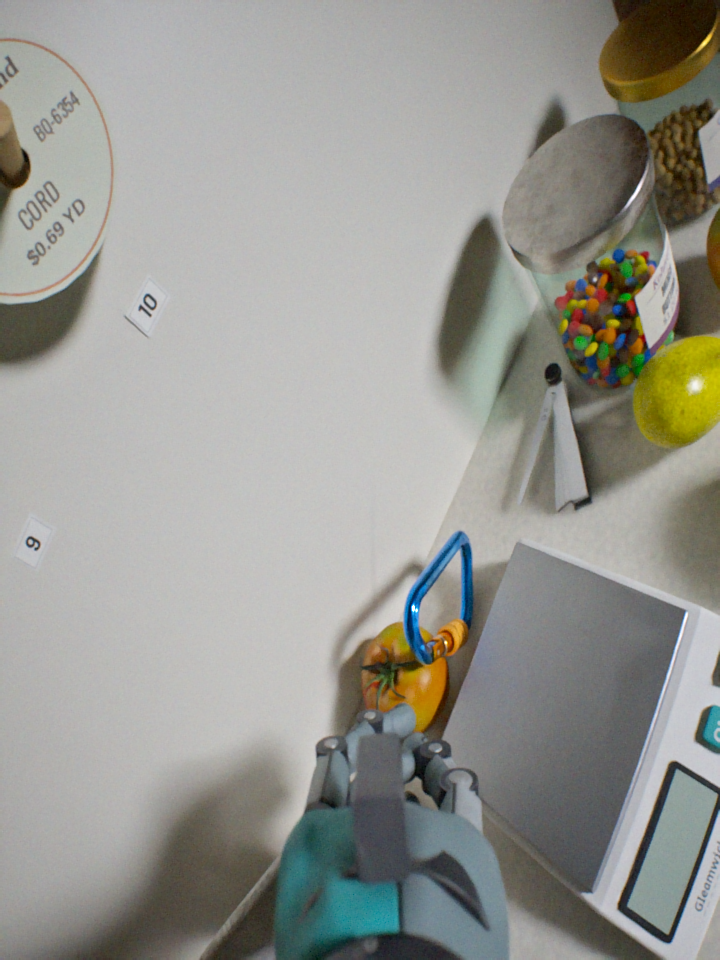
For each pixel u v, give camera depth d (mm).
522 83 386
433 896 122
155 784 314
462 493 432
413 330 369
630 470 333
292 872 143
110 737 288
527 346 444
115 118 222
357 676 410
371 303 341
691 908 203
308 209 297
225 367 287
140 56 222
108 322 243
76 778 279
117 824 301
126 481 266
